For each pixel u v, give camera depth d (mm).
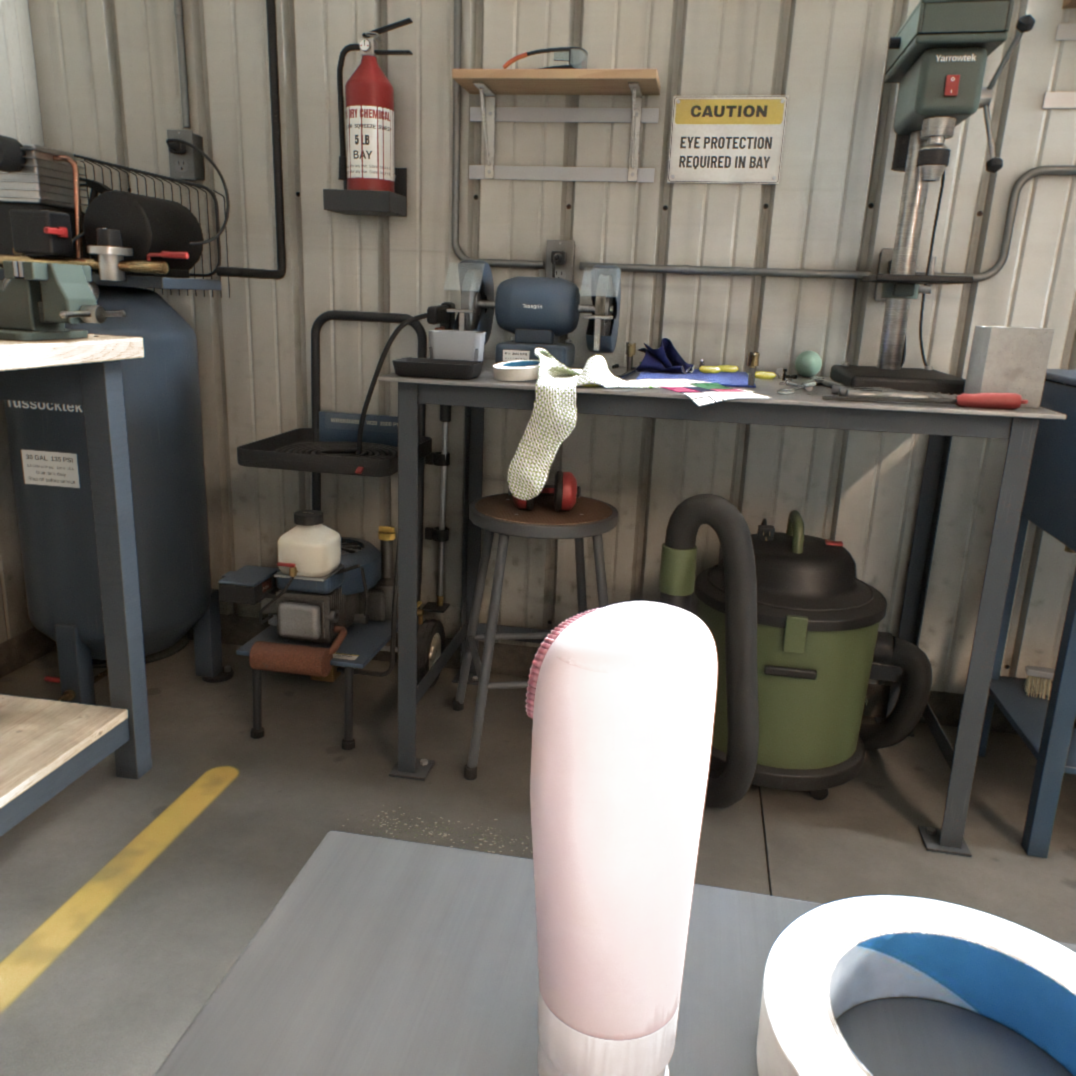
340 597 2089
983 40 1605
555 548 2382
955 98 1649
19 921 1478
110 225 1926
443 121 2150
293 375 2375
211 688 2326
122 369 1956
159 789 1862
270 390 2397
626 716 198
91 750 1755
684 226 2110
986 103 1719
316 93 2187
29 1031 1269
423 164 2182
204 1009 277
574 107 2108
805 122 2013
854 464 2173
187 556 2164
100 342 1614
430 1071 258
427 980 291
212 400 2434
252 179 2267
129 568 1800
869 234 2062
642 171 2093
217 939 1449
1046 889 1666
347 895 330
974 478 2132
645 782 205
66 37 2264
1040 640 2197
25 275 1472
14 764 1634
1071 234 1975
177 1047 264
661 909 220
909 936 288
